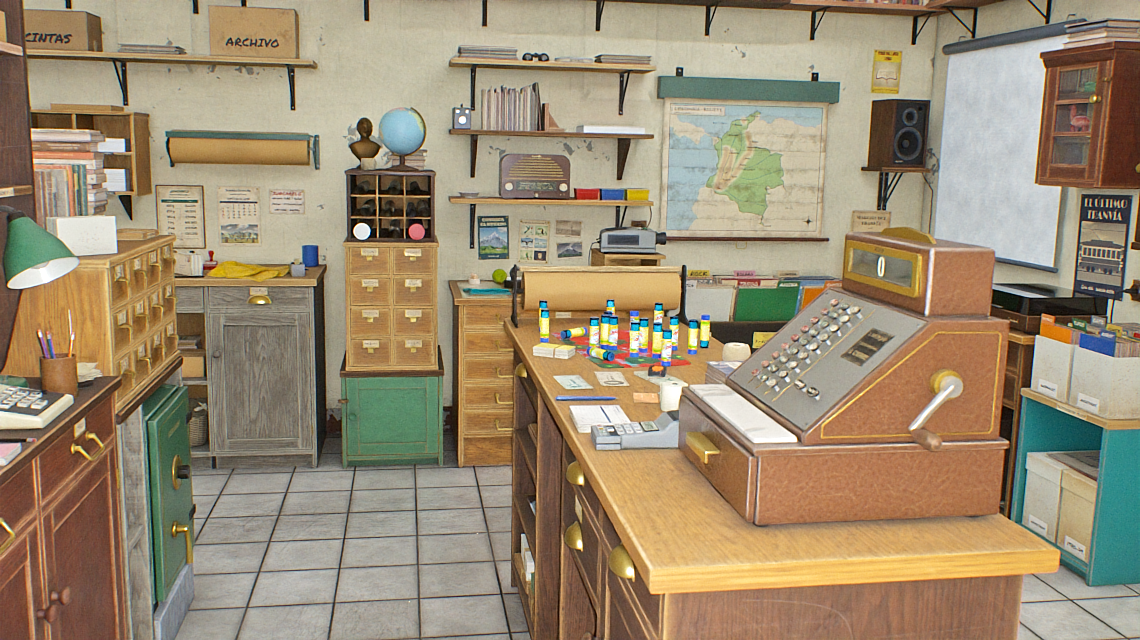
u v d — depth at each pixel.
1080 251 4.334
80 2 4.770
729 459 1.573
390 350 4.777
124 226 4.973
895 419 1.512
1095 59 3.925
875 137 5.428
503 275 5.152
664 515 1.561
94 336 2.494
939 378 1.494
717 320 5.098
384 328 4.659
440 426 4.774
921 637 1.483
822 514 1.514
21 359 2.475
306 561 3.664
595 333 2.811
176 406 3.049
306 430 4.694
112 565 2.489
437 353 4.722
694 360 2.744
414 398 4.739
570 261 5.378
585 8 5.166
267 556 3.701
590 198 5.061
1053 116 4.191
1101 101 3.901
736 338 5.113
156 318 2.961
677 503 1.616
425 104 5.114
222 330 4.553
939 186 5.408
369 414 4.716
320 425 4.917
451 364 5.365
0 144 2.343
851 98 5.484
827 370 1.605
